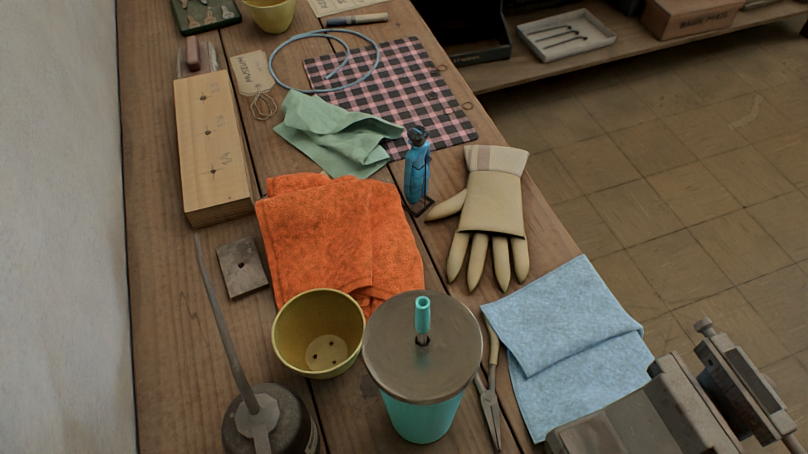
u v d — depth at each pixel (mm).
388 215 695
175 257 724
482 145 814
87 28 866
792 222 1693
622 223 1700
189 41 950
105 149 781
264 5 1048
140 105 916
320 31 1036
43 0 696
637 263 1609
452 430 581
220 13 1084
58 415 443
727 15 1952
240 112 903
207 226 755
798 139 1920
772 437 452
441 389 424
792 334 1460
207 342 648
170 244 737
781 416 458
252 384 615
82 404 490
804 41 2284
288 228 679
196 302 681
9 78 534
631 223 1700
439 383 427
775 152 1882
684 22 1909
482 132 862
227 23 1049
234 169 769
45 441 413
